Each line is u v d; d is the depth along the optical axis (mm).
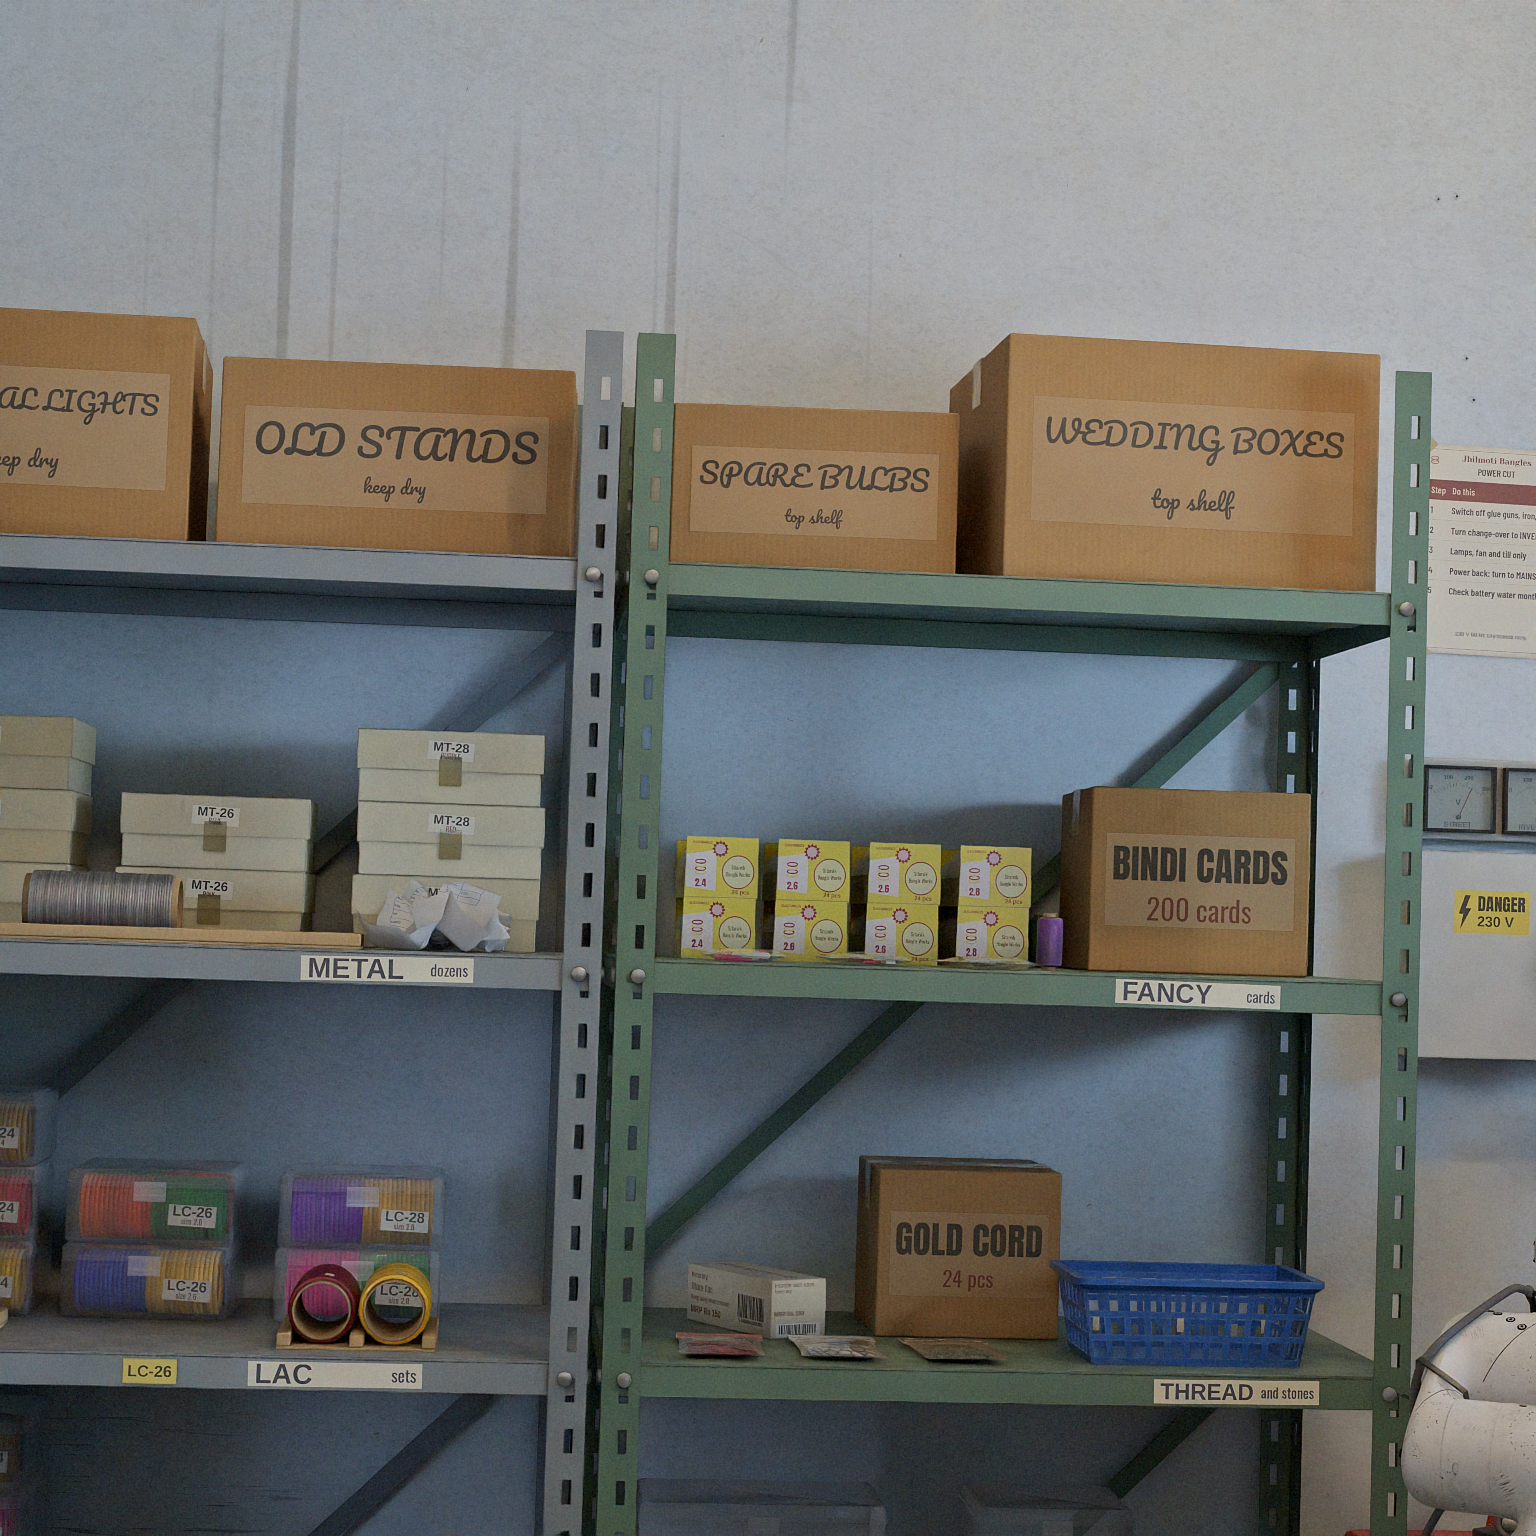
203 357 3225
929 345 3559
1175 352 3164
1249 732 3570
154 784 3453
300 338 3493
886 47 3572
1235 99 3607
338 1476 3432
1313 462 3176
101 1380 2958
